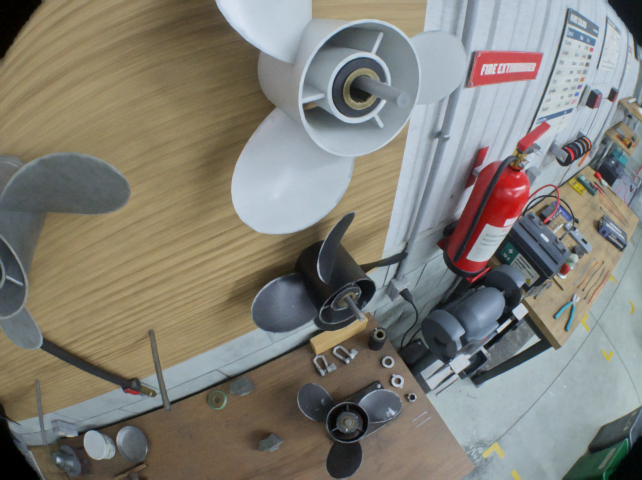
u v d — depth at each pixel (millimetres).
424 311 1741
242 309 621
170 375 736
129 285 403
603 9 432
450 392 1661
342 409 864
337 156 290
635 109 1084
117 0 153
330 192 312
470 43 376
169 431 812
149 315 477
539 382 1612
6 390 355
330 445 807
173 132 284
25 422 515
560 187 1482
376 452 786
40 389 437
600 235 1255
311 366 969
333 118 304
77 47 162
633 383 1375
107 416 754
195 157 321
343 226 473
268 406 886
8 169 162
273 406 886
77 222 284
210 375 868
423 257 1008
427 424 829
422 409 862
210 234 422
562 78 617
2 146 162
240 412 871
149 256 387
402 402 881
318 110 324
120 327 457
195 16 207
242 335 713
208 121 298
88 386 534
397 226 755
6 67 108
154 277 421
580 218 1332
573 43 513
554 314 1018
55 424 593
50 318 345
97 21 157
